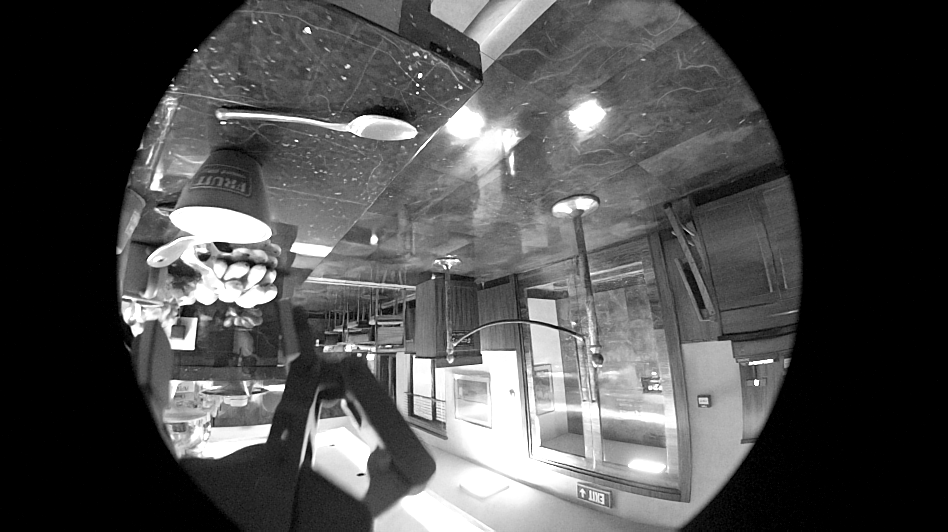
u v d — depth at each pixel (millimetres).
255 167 225
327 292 4295
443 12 692
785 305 1227
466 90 179
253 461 85
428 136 220
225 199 191
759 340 1345
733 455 1652
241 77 152
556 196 1716
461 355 3314
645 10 656
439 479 3360
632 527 2030
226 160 205
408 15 150
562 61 846
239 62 142
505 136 1191
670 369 2140
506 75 899
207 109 170
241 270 482
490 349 3805
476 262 3046
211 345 727
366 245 2396
